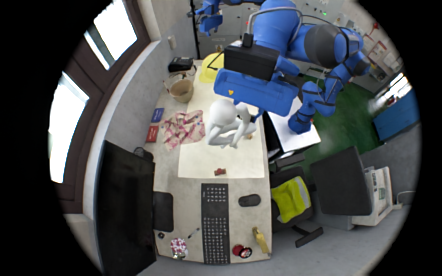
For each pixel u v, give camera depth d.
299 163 1.436
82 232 0.133
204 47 1.556
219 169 0.546
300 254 0.462
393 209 0.385
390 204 0.369
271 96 0.264
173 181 0.580
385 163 0.610
